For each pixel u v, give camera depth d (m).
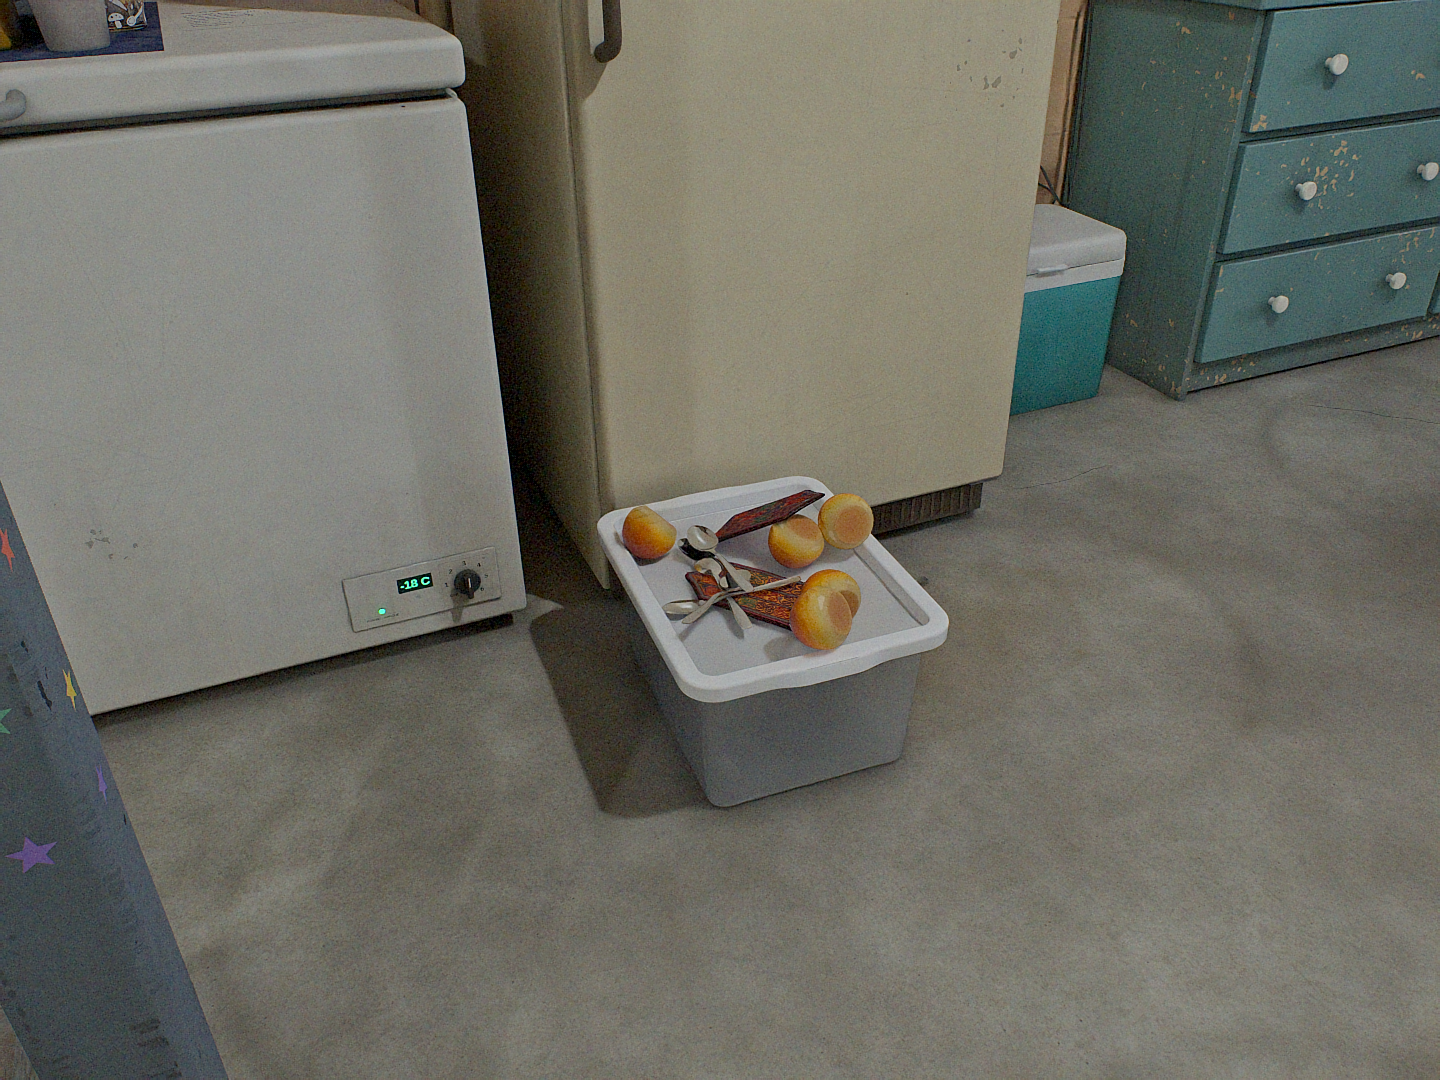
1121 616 1.825
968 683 1.687
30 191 1.274
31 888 0.584
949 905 1.339
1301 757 1.543
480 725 1.624
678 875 1.384
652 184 1.500
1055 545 2.009
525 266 1.859
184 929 1.327
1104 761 1.542
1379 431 2.366
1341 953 1.274
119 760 1.574
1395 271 2.558
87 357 1.376
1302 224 2.376
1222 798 1.480
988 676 1.701
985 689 1.675
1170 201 2.398
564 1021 1.216
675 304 1.594
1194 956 1.273
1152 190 2.437
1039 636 1.783
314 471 1.555
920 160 1.641
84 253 1.323
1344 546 1.992
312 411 1.515
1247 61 2.149
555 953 1.290
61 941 0.606
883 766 1.540
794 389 1.739
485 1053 1.185
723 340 1.651
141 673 1.592
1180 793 1.489
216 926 1.330
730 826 1.451
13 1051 0.722
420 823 1.464
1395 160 2.396
